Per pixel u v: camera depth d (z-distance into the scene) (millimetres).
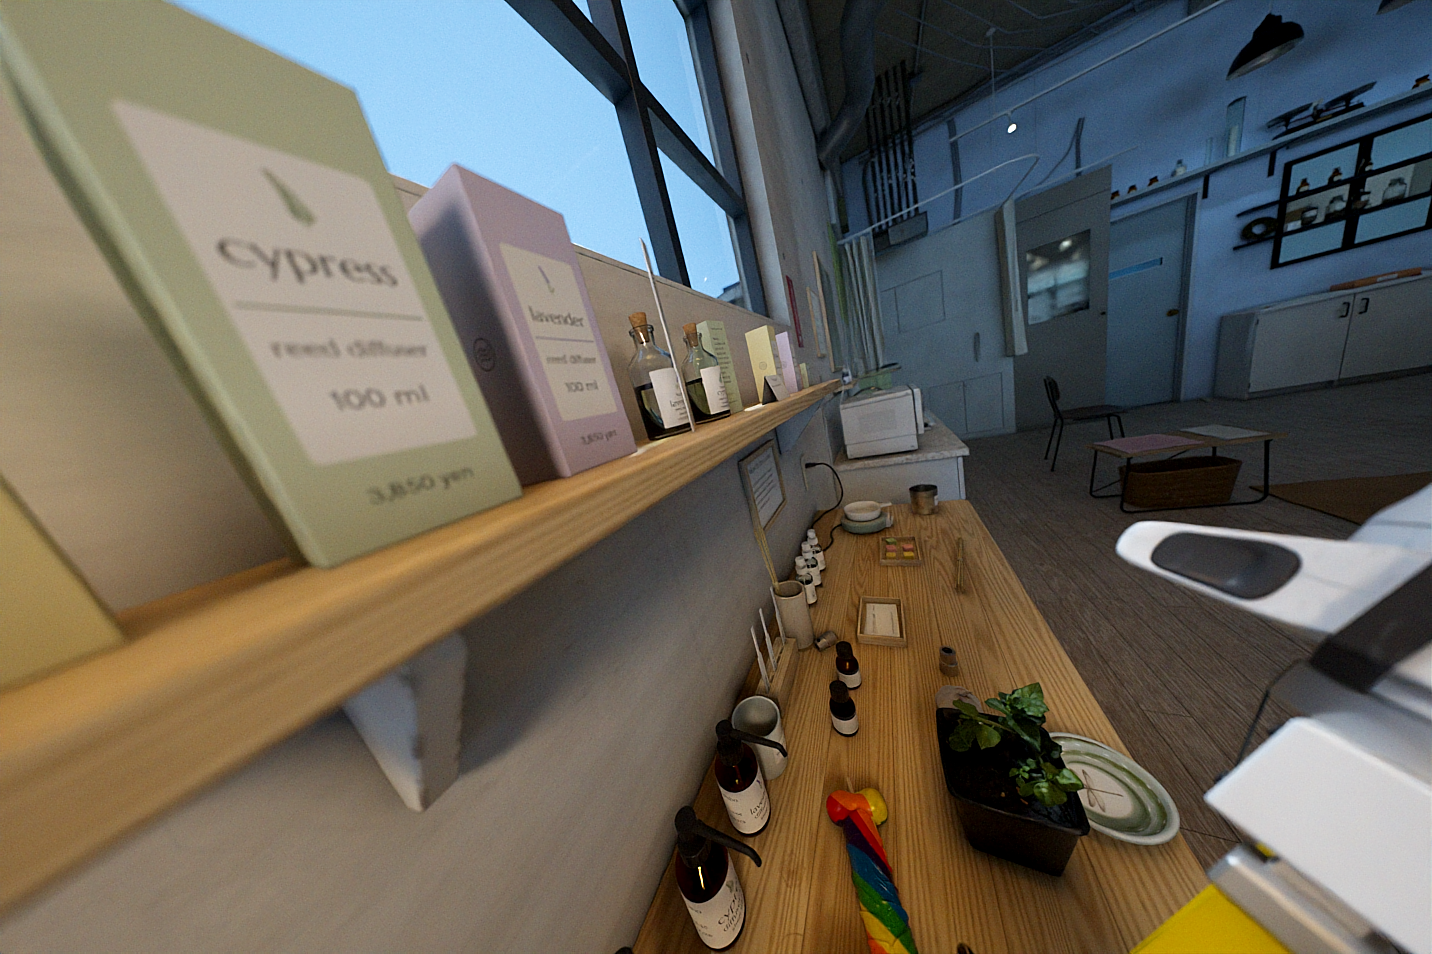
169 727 51
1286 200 2964
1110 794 323
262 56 96
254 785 151
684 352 528
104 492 130
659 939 313
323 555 97
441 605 83
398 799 191
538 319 176
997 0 2710
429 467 120
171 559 140
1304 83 2832
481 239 155
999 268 3743
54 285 126
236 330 88
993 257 3735
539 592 278
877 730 442
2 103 122
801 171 1885
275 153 96
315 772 167
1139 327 3720
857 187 4303
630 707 350
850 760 416
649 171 646
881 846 320
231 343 87
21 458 118
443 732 135
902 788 376
